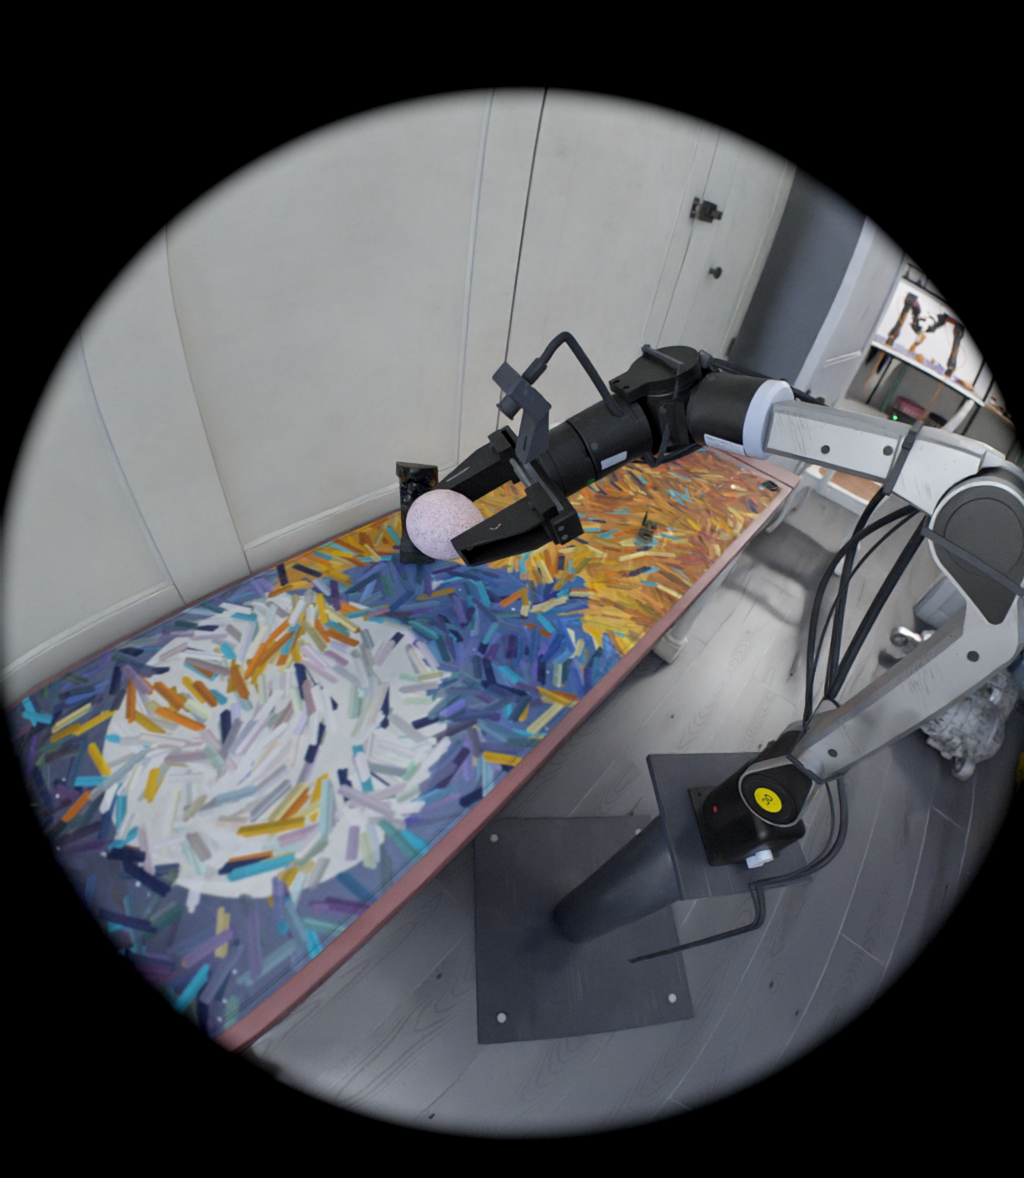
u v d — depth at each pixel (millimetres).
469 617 620
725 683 1611
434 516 357
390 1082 758
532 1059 828
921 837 1281
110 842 361
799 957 1018
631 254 833
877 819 1313
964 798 1397
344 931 358
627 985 940
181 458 460
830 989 962
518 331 735
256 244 393
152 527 476
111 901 326
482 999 888
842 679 399
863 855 1226
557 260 707
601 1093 789
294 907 362
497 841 1126
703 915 1074
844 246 1578
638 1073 823
